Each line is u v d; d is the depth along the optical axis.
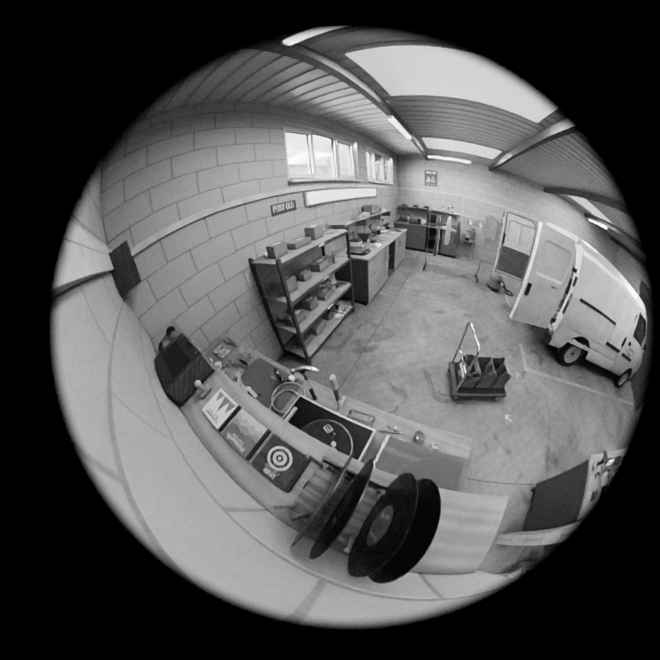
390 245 3.949
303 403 0.905
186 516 0.080
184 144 0.511
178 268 1.039
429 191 4.624
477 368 1.756
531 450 1.122
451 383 1.908
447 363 2.284
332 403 1.070
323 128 1.666
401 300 3.455
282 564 0.099
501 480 1.022
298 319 2.183
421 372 2.226
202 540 0.057
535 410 1.472
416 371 2.245
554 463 0.823
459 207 4.506
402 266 4.674
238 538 0.114
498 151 1.702
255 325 2.019
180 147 0.500
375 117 1.595
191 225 1.006
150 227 0.671
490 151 1.893
